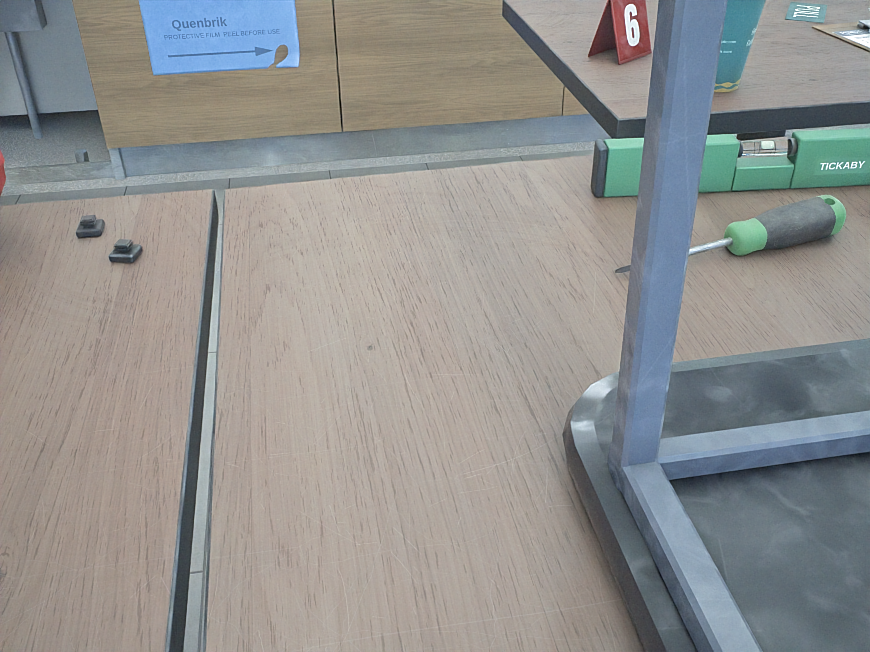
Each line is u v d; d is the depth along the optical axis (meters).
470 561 0.438
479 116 2.688
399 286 0.655
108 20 2.348
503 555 0.441
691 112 0.314
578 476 0.457
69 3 2.733
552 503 0.470
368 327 0.611
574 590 0.422
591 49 1.244
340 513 0.466
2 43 2.765
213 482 0.487
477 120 2.694
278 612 0.415
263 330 0.610
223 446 0.511
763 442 0.436
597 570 0.432
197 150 2.634
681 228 0.344
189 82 2.478
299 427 0.524
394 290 0.650
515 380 0.558
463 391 0.550
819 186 0.779
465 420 0.527
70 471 0.489
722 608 0.354
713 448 0.433
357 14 2.453
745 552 0.402
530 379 0.559
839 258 0.678
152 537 0.448
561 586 0.424
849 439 0.442
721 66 1.101
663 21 0.303
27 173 2.584
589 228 0.725
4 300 0.641
